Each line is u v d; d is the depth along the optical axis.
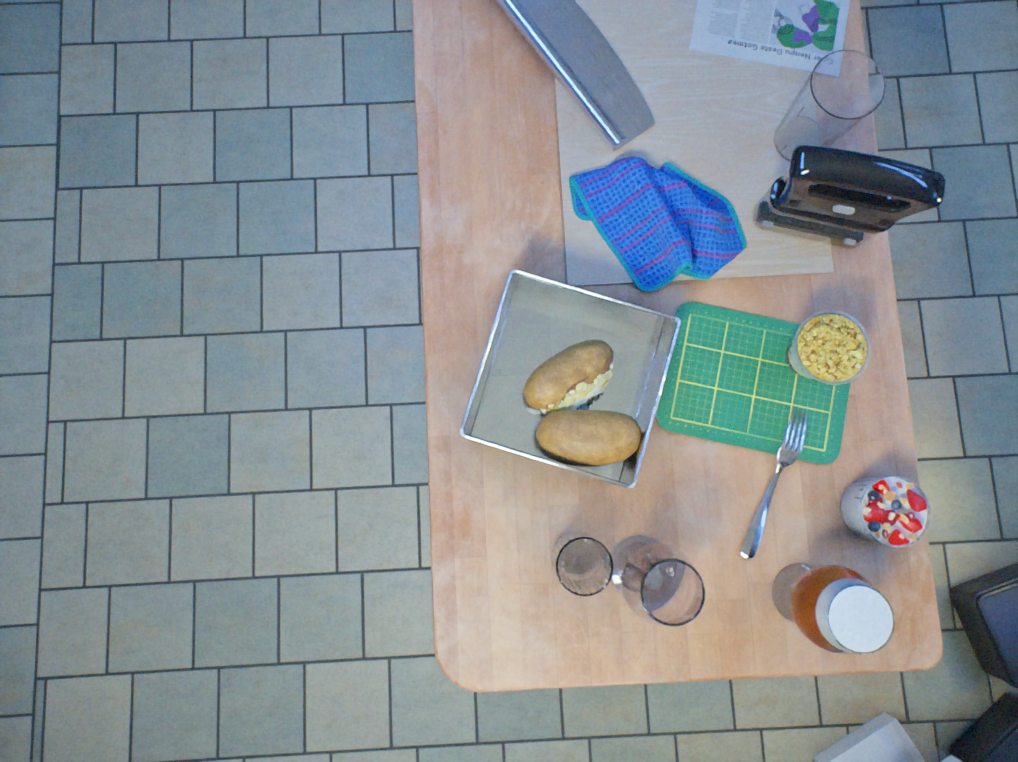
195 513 1.740
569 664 0.871
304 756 1.663
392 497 1.746
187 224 1.843
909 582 0.884
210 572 1.721
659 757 1.663
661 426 0.909
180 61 1.906
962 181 1.859
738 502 0.898
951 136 1.877
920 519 0.844
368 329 1.805
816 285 0.937
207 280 1.822
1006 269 1.826
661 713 1.676
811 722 1.674
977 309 1.812
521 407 0.914
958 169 1.864
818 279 0.938
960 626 1.704
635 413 0.913
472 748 1.665
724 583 0.884
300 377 1.787
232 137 1.876
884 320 0.931
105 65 1.904
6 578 1.719
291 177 1.863
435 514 0.896
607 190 0.940
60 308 1.812
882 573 0.886
